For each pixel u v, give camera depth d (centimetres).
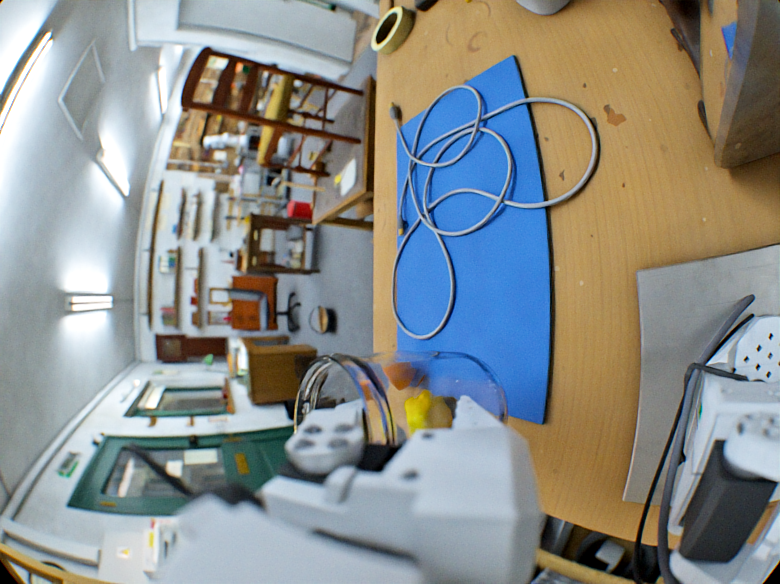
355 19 281.0
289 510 5.2
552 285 21.7
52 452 73.8
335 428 7.8
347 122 152.9
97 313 213.1
